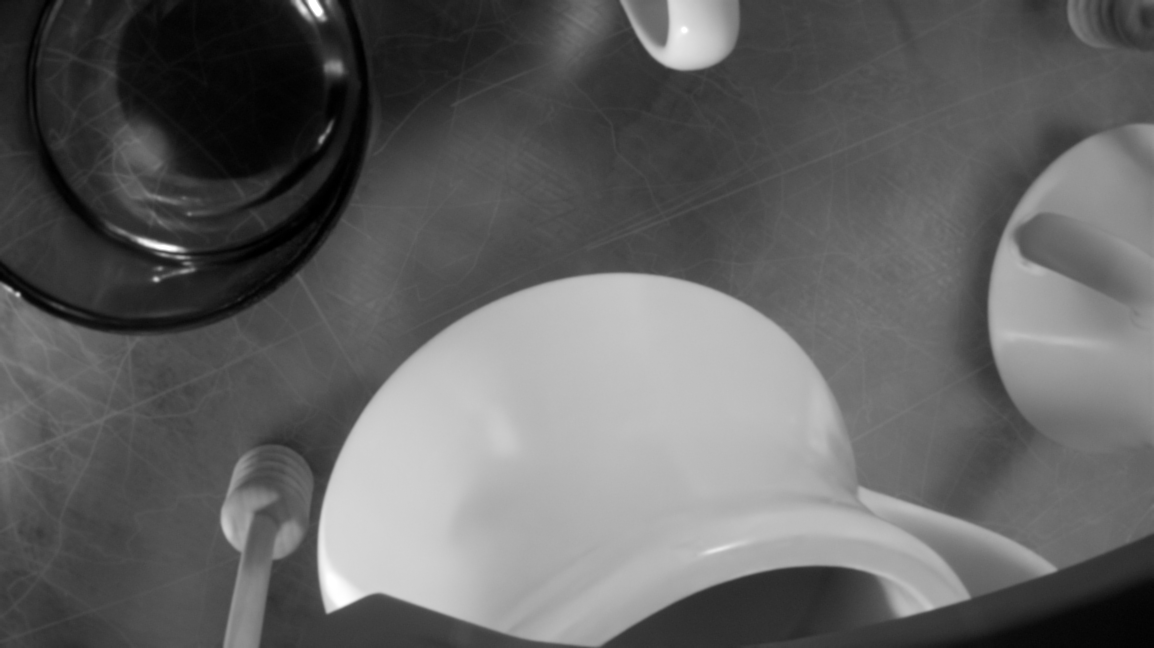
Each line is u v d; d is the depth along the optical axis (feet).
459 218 0.867
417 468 0.508
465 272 0.879
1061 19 0.908
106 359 0.846
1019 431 1.006
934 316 0.959
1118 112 0.940
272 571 0.916
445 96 0.840
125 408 0.859
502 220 0.873
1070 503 1.040
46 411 0.847
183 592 0.907
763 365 0.545
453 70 0.836
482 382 0.515
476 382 0.516
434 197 0.859
